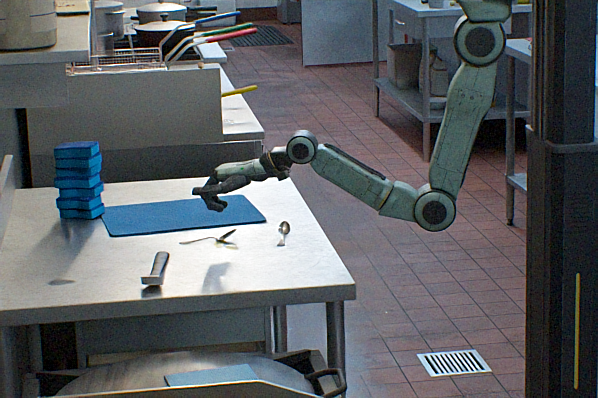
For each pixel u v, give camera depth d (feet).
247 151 14.901
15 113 14.438
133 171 14.773
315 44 38.338
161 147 14.756
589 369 10.385
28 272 10.003
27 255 10.439
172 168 14.826
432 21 26.111
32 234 11.026
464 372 15.692
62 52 8.911
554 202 10.107
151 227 11.059
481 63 10.013
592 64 9.910
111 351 13.162
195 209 11.580
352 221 22.322
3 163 12.147
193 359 8.688
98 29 21.822
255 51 42.192
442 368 15.835
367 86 35.186
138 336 13.165
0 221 10.685
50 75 9.182
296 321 17.612
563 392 10.410
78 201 11.386
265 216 11.337
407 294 18.555
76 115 14.533
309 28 38.202
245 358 8.673
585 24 9.806
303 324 17.490
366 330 17.210
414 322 17.443
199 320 13.216
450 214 10.325
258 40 44.507
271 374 8.392
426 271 19.542
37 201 12.099
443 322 17.407
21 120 15.255
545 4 9.981
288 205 11.668
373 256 20.355
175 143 14.754
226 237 10.634
